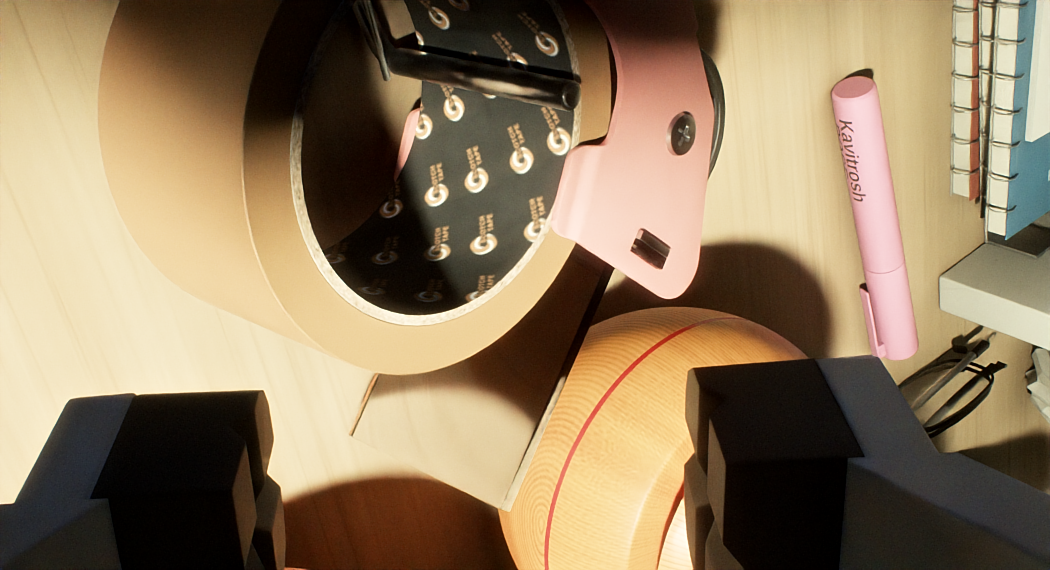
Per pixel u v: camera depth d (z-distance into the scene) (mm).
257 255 250
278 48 243
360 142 342
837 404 99
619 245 320
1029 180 499
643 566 359
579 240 309
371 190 349
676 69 318
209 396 104
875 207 473
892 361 537
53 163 292
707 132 333
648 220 325
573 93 295
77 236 301
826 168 469
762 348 374
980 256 544
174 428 99
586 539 357
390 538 392
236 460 95
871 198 471
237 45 245
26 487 93
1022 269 532
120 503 92
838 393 100
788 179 458
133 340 318
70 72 288
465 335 296
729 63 420
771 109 440
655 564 362
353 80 334
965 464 91
